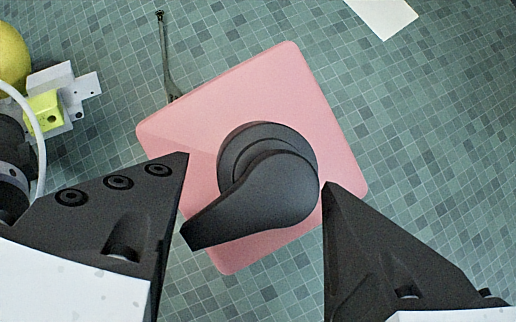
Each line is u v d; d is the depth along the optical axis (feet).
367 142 1.177
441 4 1.278
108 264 0.196
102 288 0.175
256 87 0.478
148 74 1.220
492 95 1.210
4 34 0.869
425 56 1.233
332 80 1.213
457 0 1.285
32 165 0.724
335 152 0.507
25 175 0.718
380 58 1.229
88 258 0.195
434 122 1.189
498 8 1.287
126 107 1.200
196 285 1.101
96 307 0.166
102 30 1.255
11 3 1.300
